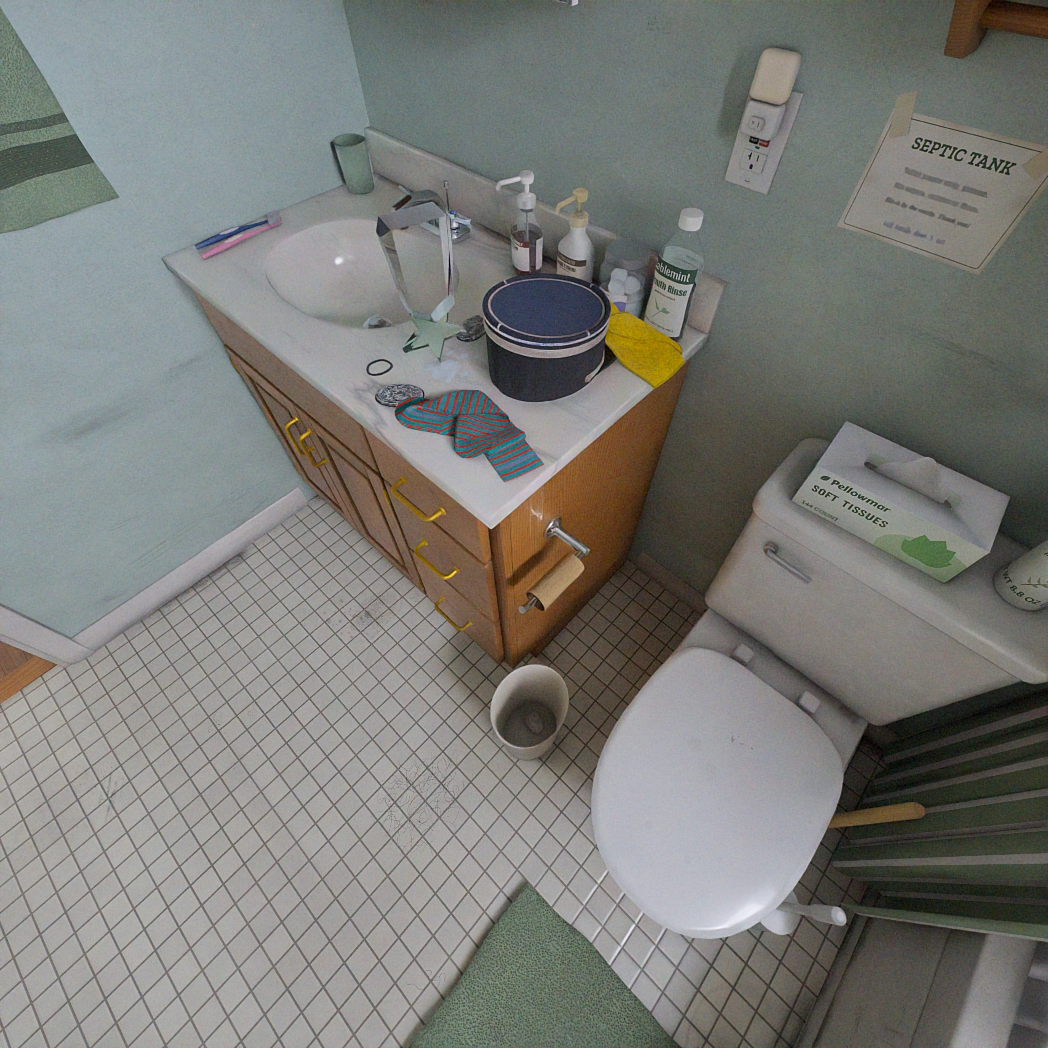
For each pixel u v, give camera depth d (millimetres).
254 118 1019
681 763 878
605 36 730
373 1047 990
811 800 849
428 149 1107
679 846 811
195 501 1411
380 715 1338
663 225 847
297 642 1449
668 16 665
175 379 1190
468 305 941
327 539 1644
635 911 1109
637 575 1573
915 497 680
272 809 1216
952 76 529
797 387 861
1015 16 439
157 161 947
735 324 868
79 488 1170
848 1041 877
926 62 536
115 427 1153
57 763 1271
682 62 686
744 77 650
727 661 983
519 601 1018
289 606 1512
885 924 992
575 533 1036
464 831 1192
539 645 1368
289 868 1151
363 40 1043
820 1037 941
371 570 1581
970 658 704
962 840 752
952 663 731
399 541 1191
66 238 915
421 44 953
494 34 843
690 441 1110
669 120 741
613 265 830
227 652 1432
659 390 921
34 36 764
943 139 561
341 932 1088
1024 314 606
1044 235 555
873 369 760
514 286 788
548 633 1366
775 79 604
